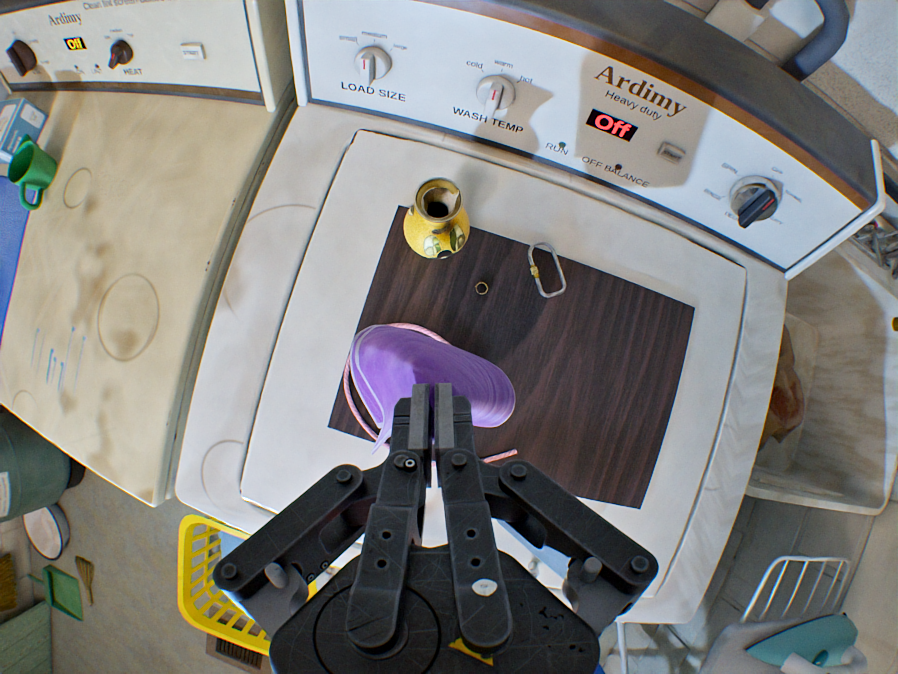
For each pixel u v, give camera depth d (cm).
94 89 43.7
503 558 10.5
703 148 36.1
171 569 124.5
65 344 41.6
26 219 42.2
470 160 45.4
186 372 44.3
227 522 41.4
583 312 44.5
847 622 42.8
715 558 43.6
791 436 83.7
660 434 43.9
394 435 15.2
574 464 43.3
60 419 40.8
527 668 7.8
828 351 80.8
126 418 41.5
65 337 41.7
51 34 32.7
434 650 8.3
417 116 44.2
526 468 13.1
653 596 42.9
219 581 9.4
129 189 43.5
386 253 43.9
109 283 42.5
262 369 43.0
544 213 45.4
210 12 32.1
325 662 7.9
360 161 44.8
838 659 39.1
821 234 38.1
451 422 15.1
